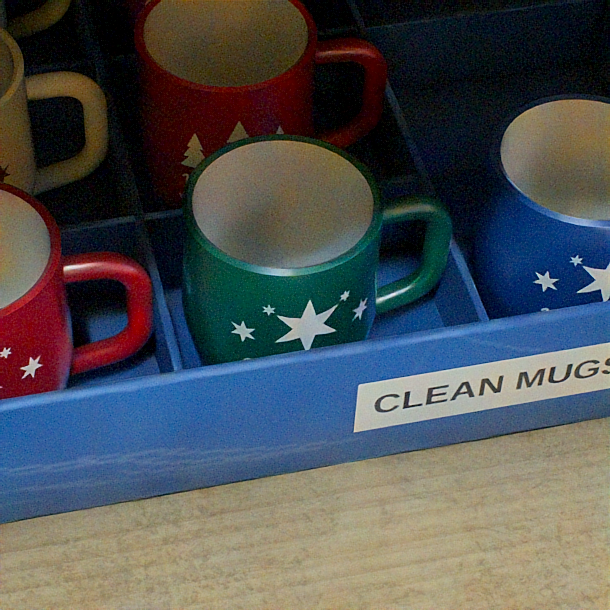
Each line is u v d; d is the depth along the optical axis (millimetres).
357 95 815
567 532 666
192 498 670
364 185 658
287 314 635
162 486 661
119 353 673
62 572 645
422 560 655
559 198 735
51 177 742
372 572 650
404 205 661
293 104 708
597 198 729
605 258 655
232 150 663
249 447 655
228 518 664
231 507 668
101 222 704
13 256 672
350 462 685
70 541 654
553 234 650
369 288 654
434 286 701
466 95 830
